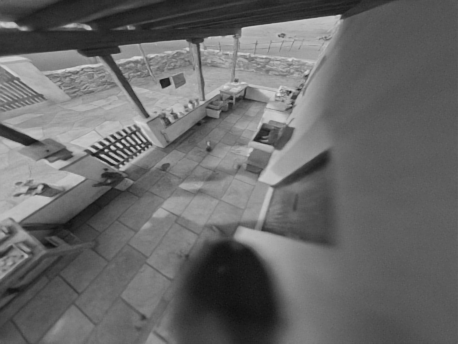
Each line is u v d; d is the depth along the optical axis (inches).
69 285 58.66
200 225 77.38
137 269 63.00
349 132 21.47
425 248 8.08
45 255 48.68
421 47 16.39
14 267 42.31
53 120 150.47
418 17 19.94
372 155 15.12
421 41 16.90
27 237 49.34
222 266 10.19
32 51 42.83
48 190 63.00
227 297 8.37
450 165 8.90
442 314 6.52
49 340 48.54
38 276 55.65
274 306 9.00
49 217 67.47
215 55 330.26
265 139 104.64
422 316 6.99
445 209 8.14
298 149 54.57
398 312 7.78
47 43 44.54
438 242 7.75
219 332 7.46
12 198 85.53
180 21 59.73
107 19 51.70
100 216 79.31
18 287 53.24
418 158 10.81
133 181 95.48
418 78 14.56
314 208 42.42
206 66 354.04
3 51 38.77
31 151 50.13
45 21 38.53
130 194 89.79
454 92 10.79
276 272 10.94
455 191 8.14
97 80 206.24
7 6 31.34
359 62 32.29
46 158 55.34
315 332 11.28
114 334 49.86
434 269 7.40
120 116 160.81
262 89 186.66
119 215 80.02
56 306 54.26
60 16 34.84
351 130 21.24
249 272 9.99
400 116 14.29
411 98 14.14
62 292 57.05
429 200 8.99
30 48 42.27
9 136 46.95
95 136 132.43
